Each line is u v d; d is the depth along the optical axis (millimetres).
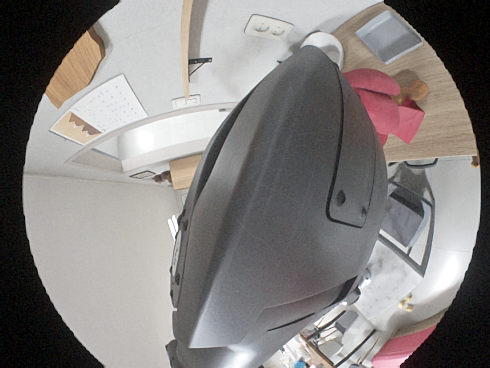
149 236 1950
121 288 752
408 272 183
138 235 1584
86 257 475
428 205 364
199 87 433
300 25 186
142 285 1152
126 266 1021
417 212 413
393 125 68
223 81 438
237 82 466
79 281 274
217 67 349
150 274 1481
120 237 1119
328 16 125
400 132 154
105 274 628
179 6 74
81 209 573
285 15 153
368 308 306
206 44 234
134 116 416
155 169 1506
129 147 1437
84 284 312
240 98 602
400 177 638
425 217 386
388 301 225
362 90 57
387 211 619
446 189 252
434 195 363
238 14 147
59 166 253
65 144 205
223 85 465
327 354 1016
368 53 147
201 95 491
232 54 302
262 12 145
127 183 1570
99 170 709
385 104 58
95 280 462
